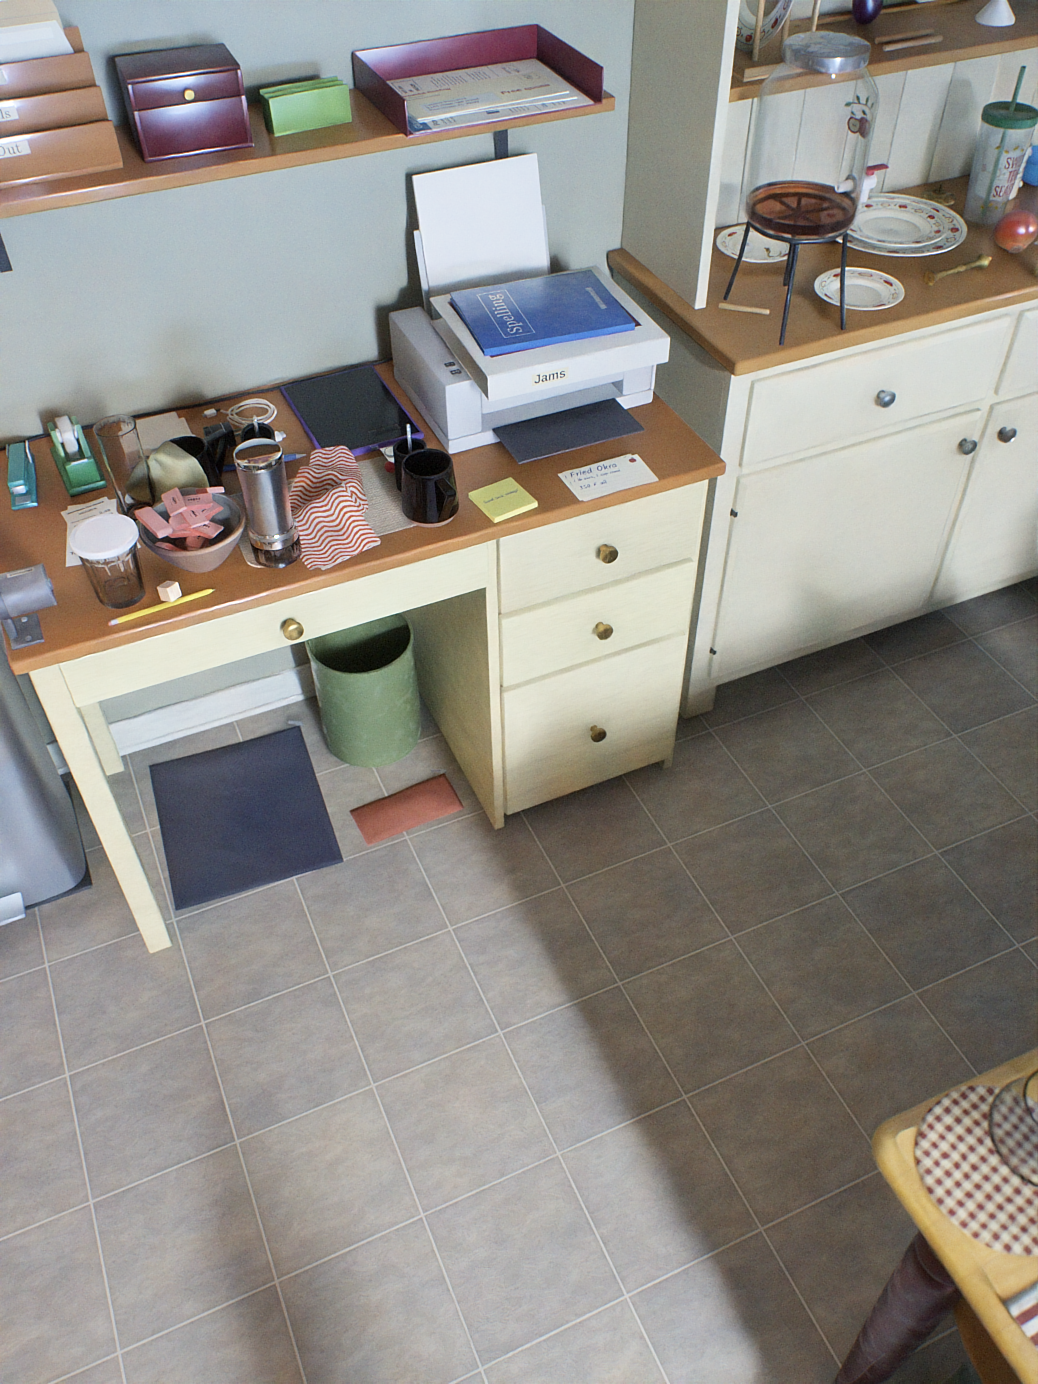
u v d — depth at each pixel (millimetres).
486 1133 1847
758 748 2416
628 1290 1682
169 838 2264
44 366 1844
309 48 1700
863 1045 1947
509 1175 1800
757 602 2280
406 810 2290
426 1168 1809
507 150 1906
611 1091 1894
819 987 2024
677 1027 1973
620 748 2236
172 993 2029
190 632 1627
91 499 1786
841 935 2097
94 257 1767
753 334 1900
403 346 1904
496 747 2106
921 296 1986
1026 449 2315
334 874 2203
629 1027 1974
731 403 1932
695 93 1772
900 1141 1060
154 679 1655
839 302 1945
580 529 1808
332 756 2413
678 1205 1766
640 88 1912
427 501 1684
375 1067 1928
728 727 2458
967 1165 1043
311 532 1697
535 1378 1604
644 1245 1726
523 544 1779
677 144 1860
